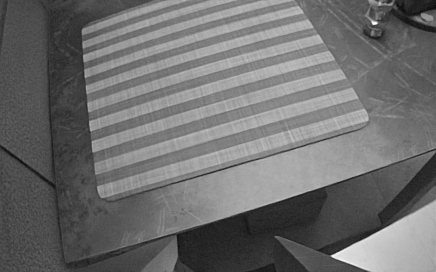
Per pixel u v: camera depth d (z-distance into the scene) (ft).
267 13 1.633
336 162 1.266
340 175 1.243
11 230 1.064
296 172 1.282
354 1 1.585
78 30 1.878
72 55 1.794
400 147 1.236
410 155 1.215
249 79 1.484
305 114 1.362
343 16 1.554
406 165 4.043
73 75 1.726
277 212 2.912
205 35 1.644
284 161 1.310
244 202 1.275
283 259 0.406
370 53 1.436
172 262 0.449
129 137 1.480
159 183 1.363
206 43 1.620
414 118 1.271
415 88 1.323
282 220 3.173
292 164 1.298
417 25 1.433
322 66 1.442
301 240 3.326
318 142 1.313
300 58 1.481
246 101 1.440
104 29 1.815
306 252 0.371
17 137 1.295
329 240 3.268
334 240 3.257
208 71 1.545
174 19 1.736
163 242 0.430
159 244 0.420
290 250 0.383
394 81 1.356
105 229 1.339
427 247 1.179
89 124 1.568
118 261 0.348
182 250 3.522
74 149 1.527
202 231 3.564
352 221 3.293
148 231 1.302
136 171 1.405
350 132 1.303
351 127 1.300
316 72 1.434
